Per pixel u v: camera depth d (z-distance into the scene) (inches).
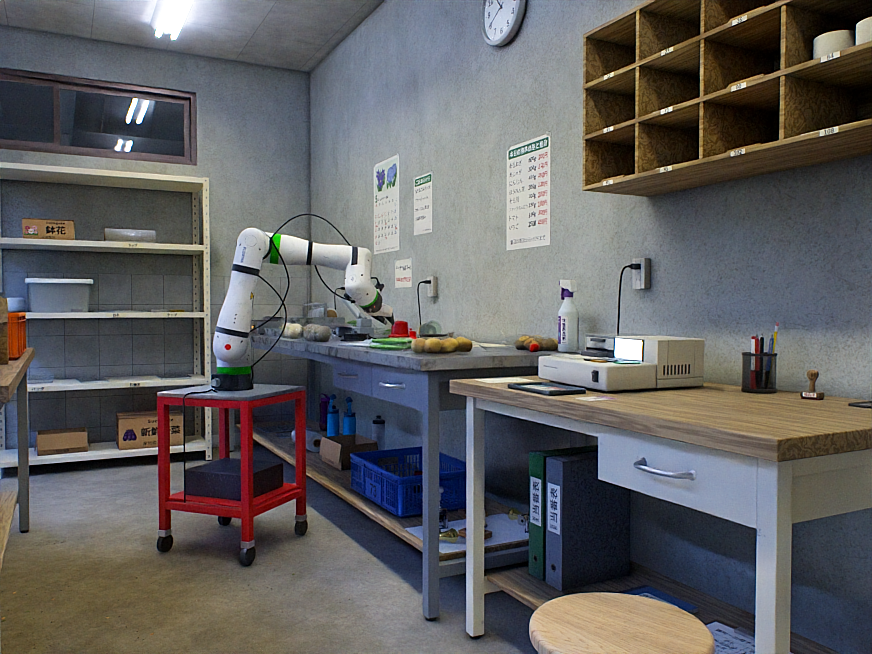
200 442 186.37
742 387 72.74
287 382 208.87
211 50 191.45
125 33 179.64
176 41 185.01
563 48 104.29
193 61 194.64
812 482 51.51
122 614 90.61
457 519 106.03
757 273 75.83
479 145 125.48
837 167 67.87
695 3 74.93
